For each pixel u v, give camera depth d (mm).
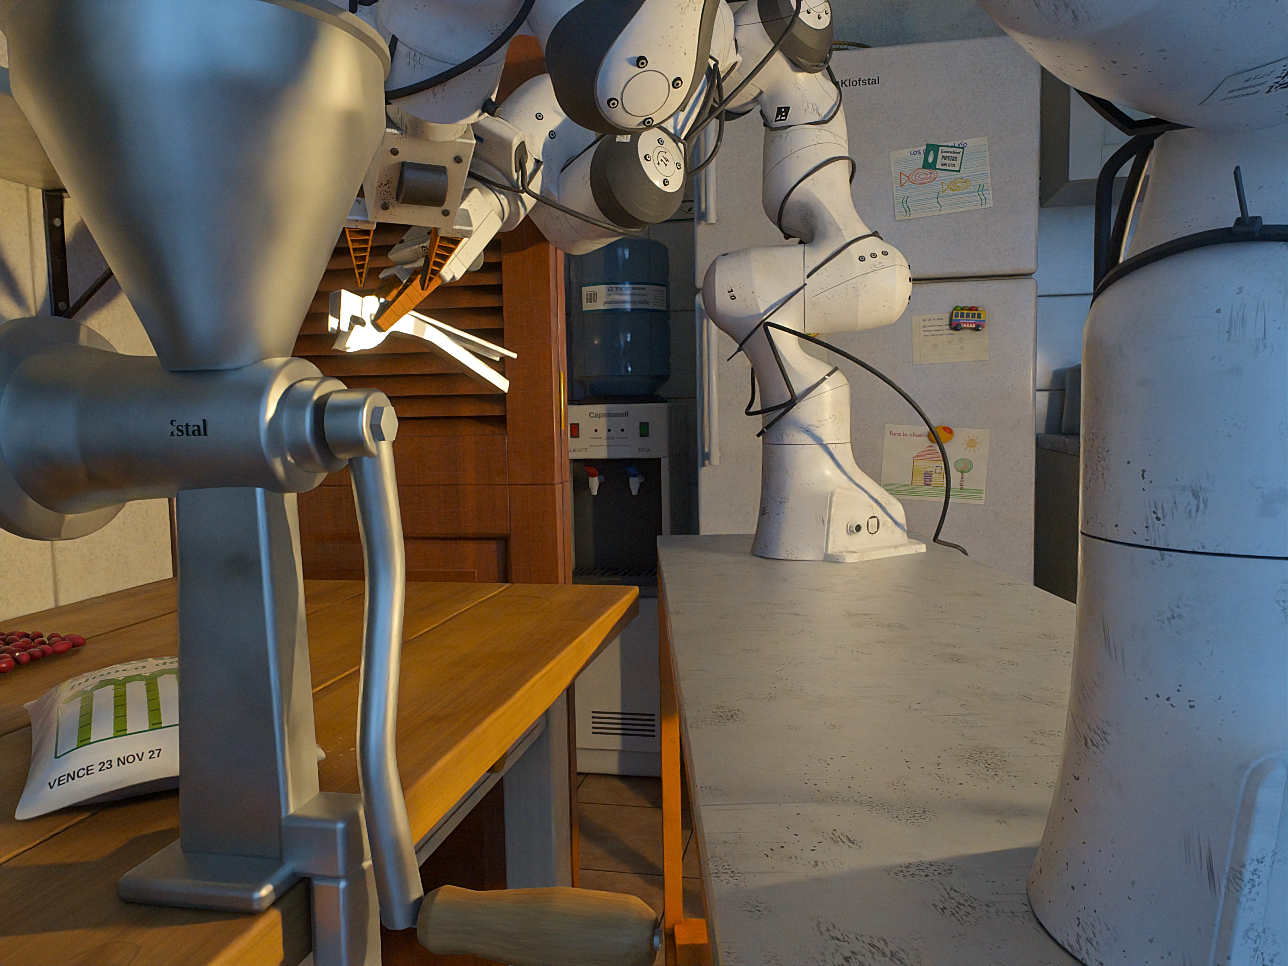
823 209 1164
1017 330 1936
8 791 490
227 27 319
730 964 324
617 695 2506
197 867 379
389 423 371
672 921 1427
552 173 984
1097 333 328
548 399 1134
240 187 339
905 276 1142
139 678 519
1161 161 363
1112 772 320
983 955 326
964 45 1913
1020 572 1973
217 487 375
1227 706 289
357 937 385
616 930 358
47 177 918
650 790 2473
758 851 405
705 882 397
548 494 1144
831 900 364
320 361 1194
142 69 314
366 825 378
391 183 713
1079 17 257
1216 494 290
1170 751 299
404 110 650
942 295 1959
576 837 1225
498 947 367
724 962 325
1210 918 284
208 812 388
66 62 315
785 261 1152
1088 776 332
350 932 381
